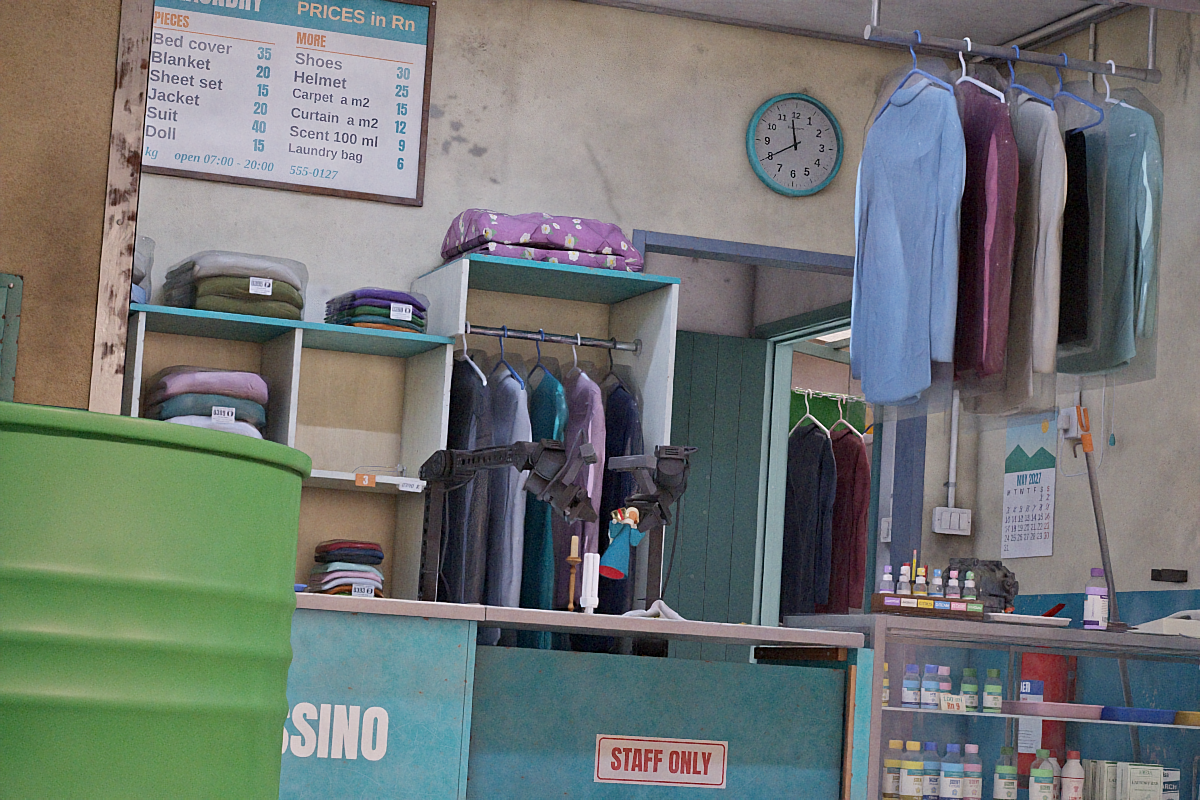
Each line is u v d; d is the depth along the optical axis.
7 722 1.725
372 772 5.482
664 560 9.585
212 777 1.844
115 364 3.971
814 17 7.923
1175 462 7.141
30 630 1.734
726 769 5.772
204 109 7.442
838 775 5.861
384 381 7.554
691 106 7.957
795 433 10.148
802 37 8.101
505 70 7.765
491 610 5.559
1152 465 7.247
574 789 5.651
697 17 7.958
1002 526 7.994
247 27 7.503
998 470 8.059
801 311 9.542
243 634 1.879
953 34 8.020
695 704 5.760
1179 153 7.268
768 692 5.820
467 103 7.717
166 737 1.804
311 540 7.444
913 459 8.108
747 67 8.030
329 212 7.549
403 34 7.659
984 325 6.083
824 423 11.861
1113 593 6.853
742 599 9.676
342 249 7.553
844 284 9.221
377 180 7.597
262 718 1.910
